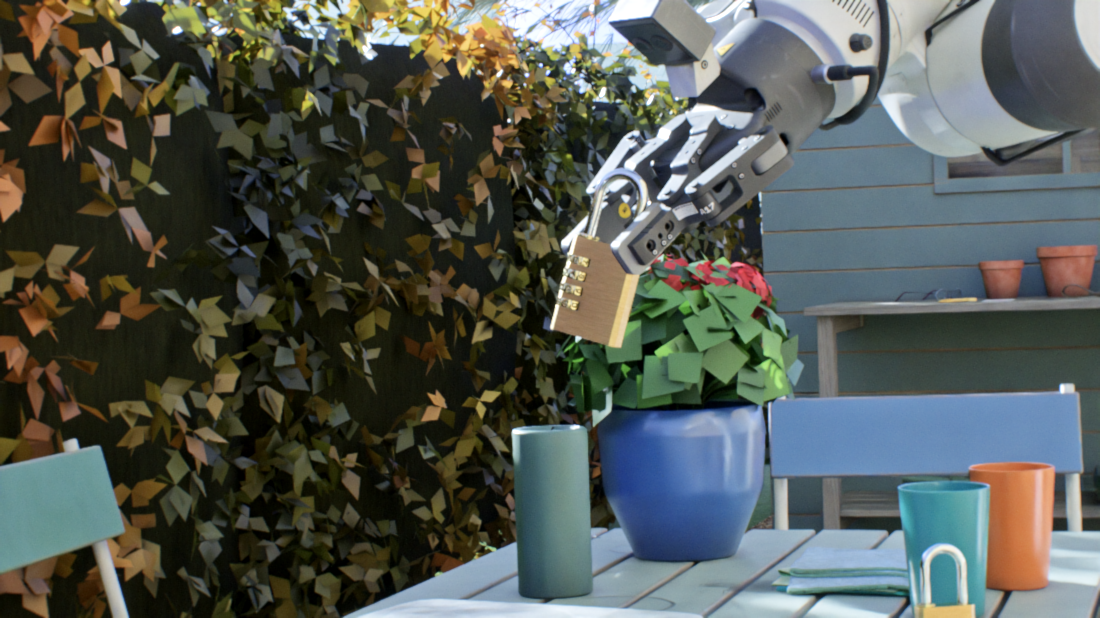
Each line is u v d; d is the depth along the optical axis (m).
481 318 6.133
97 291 3.975
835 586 1.735
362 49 5.180
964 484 1.646
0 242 3.691
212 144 4.566
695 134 1.106
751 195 1.072
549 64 6.871
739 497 1.949
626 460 1.948
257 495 4.780
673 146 1.128
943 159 5.817
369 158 5.273
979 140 1.190
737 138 1.093
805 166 5.953
